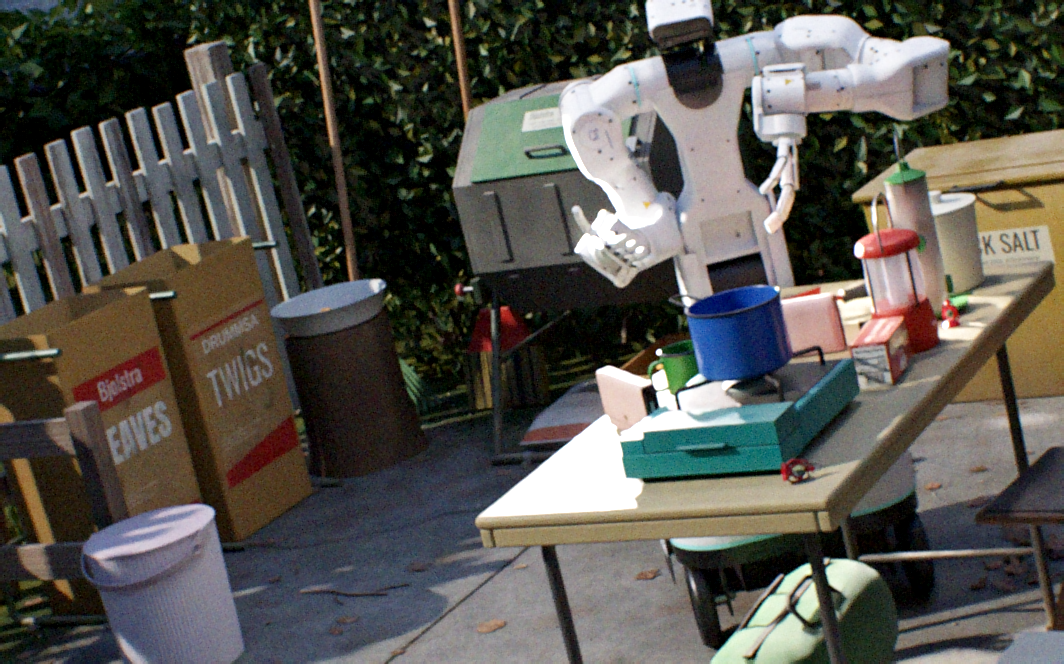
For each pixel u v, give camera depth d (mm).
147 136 6906
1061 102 6258
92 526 5903
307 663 5300
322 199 7515
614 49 6818
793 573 4469
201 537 5330
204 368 6249
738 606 5008
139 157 6885
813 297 4041
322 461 6765
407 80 7317
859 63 4552
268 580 5960
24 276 6422
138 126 6876
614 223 4377
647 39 6863
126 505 5618
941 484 5453
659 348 6563
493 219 6271
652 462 3556
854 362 3786
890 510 4697
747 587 4949
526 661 4991
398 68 7306
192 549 5302
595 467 3730
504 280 6370
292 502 6545
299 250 7503
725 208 4708
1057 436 5587
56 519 5960
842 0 6528
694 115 4637
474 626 5275
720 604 4805
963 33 6387
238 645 5458
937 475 5521
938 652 4522
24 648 5896
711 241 4755
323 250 7583
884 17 6483
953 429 5826
